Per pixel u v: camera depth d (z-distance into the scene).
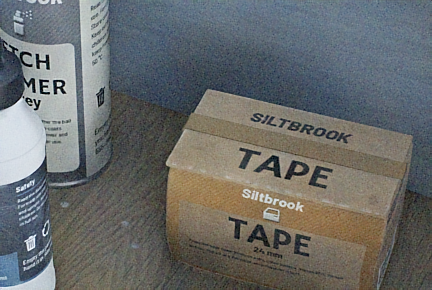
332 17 0.733
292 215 0.669
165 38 0.801
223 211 0.683
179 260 0.723
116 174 0.780
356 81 0.751
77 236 0.738
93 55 0.720
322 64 0.756
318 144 0.689
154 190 0.770
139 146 0.802
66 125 0.739
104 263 0.722
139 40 0.813
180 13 0.784
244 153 0.683
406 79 0.733
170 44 0.802
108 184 0.773
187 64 0.805
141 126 0.817
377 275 0.692
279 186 0.663
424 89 0.731
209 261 0.711
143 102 0.836
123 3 0.801
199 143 0.688
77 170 0.763
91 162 0.766
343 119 0.772
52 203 0.759
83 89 0.729
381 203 0.655
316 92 0.770
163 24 0.796
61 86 0.721
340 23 0.733
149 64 0.820
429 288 0.713
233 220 0.685
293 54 0.761
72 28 0.699
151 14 0.795
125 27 0.812
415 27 0.710
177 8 0.783
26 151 0.623
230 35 0.776
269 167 0.674
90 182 0.774
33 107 0.731
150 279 0.713
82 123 0.743
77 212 0.753
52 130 0.740
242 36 0.772
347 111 0.767
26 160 0.623
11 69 0.607
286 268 0.693
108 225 0.746
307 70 0.763
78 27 0.701
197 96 0.817
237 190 0.672
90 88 0.732
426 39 0.711
